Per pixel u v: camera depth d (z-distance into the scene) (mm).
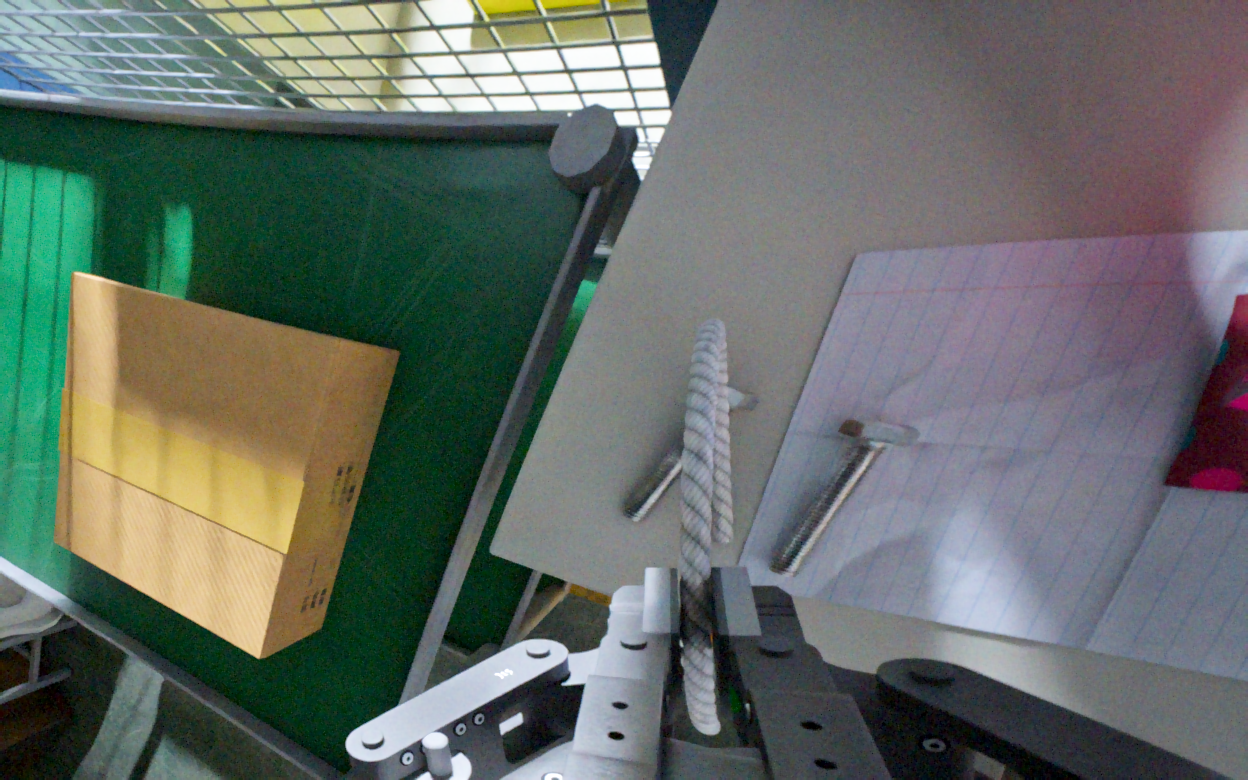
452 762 134
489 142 362
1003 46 224
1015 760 103
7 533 721
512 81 666
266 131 441
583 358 301
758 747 117
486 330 378
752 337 267
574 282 352
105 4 885
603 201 333
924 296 241
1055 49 219
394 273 404
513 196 359
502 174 361
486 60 676
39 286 605
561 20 384
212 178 470
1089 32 215
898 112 238
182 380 414
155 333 420
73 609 659
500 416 382
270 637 419
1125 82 213
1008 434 236
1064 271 224
